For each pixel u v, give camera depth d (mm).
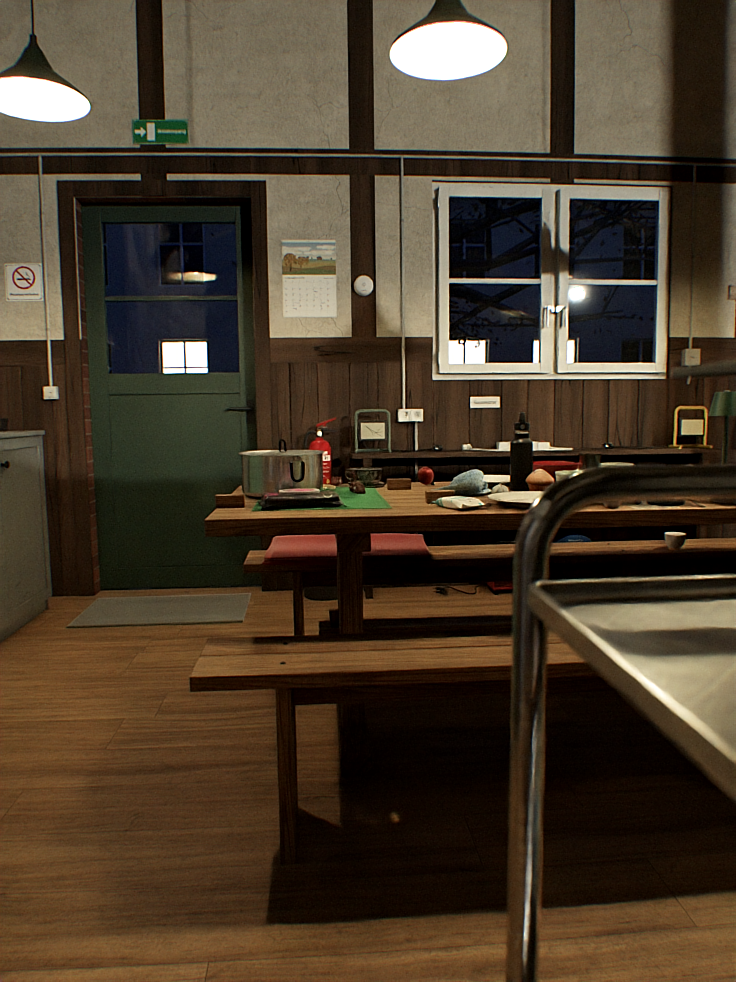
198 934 1414
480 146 3992
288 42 3852
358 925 1438
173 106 3845
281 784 1626
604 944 1372
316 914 1472
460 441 4176
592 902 1494
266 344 4014
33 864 1637
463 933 1411
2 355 3926
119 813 1855
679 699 283
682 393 4243
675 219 4120
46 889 1549
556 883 1559
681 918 1437
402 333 4060
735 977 1277
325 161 3936
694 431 4089
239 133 3888
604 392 4205
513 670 502
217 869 1622
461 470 4195
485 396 4155
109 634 3385
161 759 2151
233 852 1687
